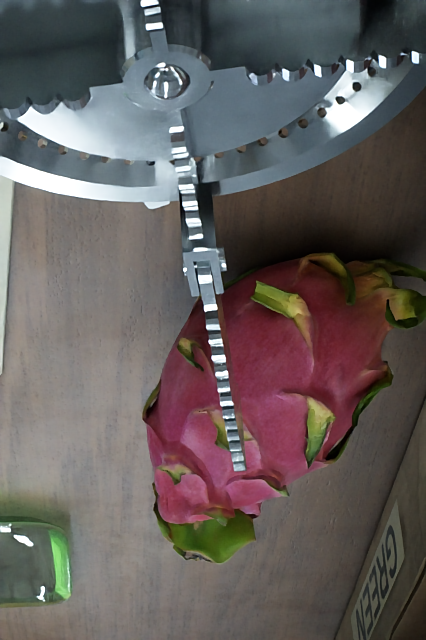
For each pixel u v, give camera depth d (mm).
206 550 544
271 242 558
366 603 786
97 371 637
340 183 528
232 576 825
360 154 514
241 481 533
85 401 659
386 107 170
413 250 563
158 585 835
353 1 152
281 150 178
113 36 156
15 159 178
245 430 526
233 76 152
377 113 171
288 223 548
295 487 732
